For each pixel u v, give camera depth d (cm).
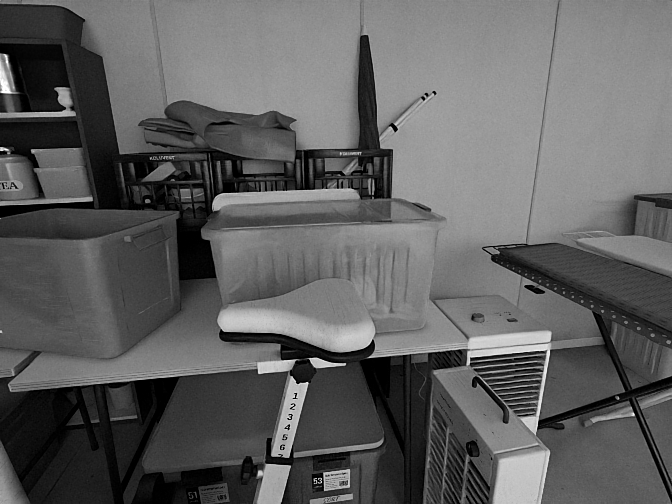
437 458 112.2
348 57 168.6
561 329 228.9
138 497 91.3
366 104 162.5
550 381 201.4
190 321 118.6
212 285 148.5
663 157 205.4
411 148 184.3
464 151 188.6
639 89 192.3
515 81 182.2
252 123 154.3
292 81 168.2
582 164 199.7
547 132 191.9
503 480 81.2
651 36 185.4
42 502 138.1
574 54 182.6
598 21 179.7
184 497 117.8
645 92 193.2
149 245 99.8
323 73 169.1
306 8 160.8
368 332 59.2
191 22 156.3
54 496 140.2
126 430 172.1
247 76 165.0
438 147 186.1
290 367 69.5
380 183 175.0
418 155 185.8
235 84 165.3
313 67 167.8
